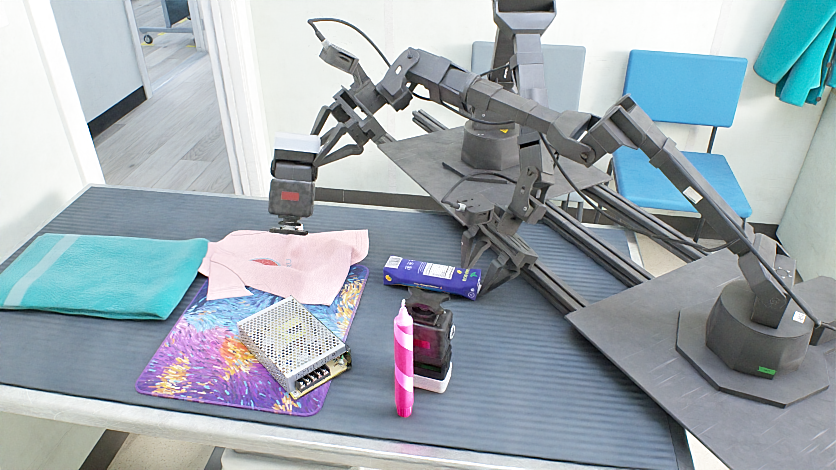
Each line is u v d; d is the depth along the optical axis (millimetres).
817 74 2005
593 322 907
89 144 1460
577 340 927
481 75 1073
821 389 786
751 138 2336
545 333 940
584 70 2289
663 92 2204
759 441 726
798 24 1961
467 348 912
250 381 850
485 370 875
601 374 869
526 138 945
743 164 2401
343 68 861
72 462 1505
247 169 2571
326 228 1181
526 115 842
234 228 1179
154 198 1273
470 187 1244
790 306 812
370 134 882
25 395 831
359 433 783
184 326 942
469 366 882
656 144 767
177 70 4390
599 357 897
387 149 1387
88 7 3274
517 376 866
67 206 1255
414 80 925
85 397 831
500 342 923
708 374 807
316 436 784
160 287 975
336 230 1175
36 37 1261
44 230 1170
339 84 2468
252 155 2528
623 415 807
